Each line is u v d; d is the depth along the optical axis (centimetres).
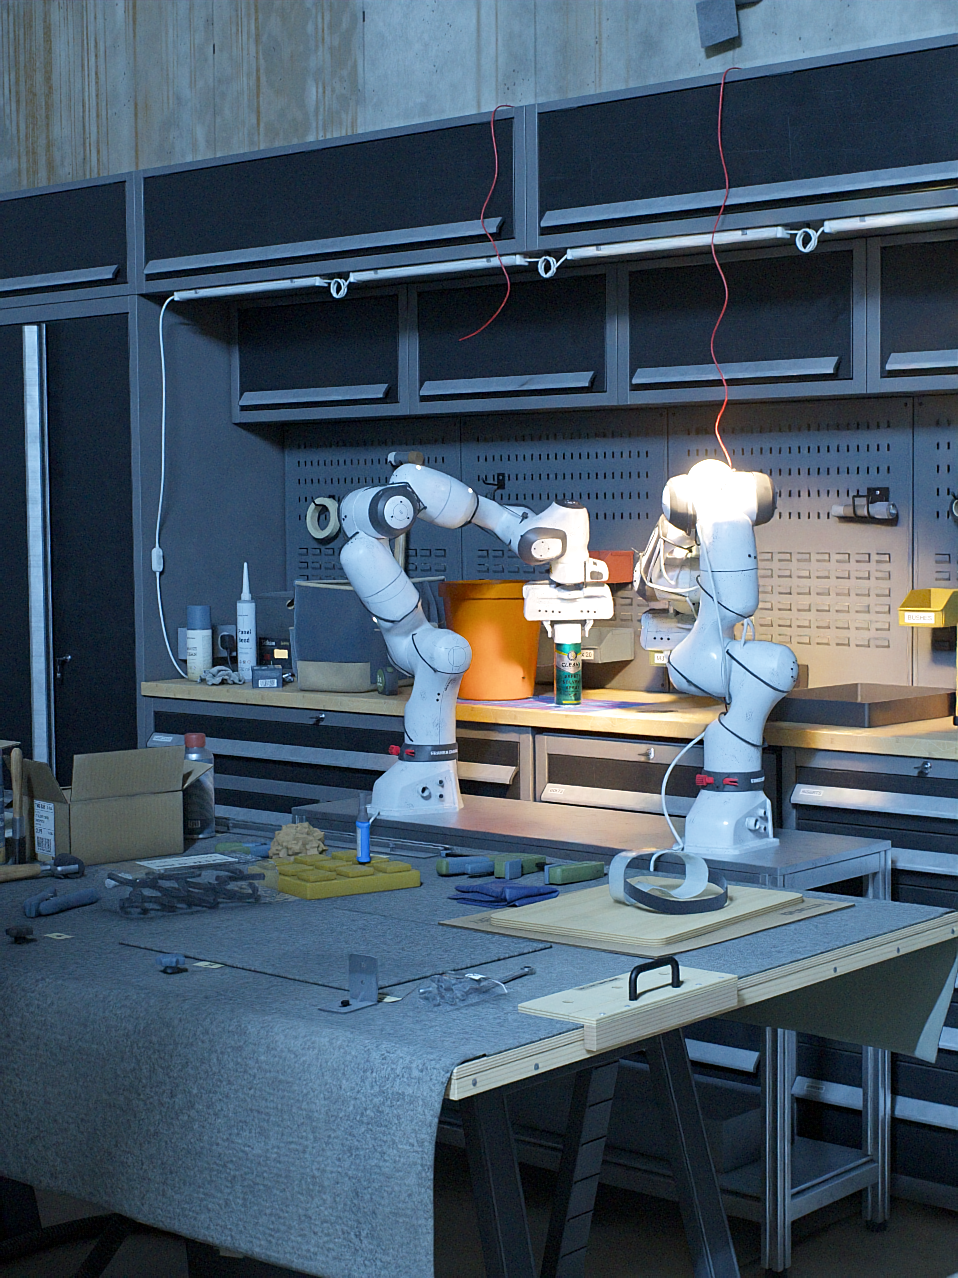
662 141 456.8
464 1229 425.6
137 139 659.1
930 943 322.0
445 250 498.7
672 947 299.6
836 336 469.0
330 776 533.4
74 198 586.4
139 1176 273.8
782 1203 394.5
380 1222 247.4
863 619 490.9
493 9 563.3
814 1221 428.2
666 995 268.7
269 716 546.5
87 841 374.6
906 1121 430.8
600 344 511.7
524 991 275.7
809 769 441.3
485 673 508.4
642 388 504.3
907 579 482.9
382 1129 245.3
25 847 371.3
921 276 454.6
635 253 491.2
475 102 569.1
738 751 412.8
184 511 586.5
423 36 579.9
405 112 585.7
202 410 590.0
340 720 529.8
